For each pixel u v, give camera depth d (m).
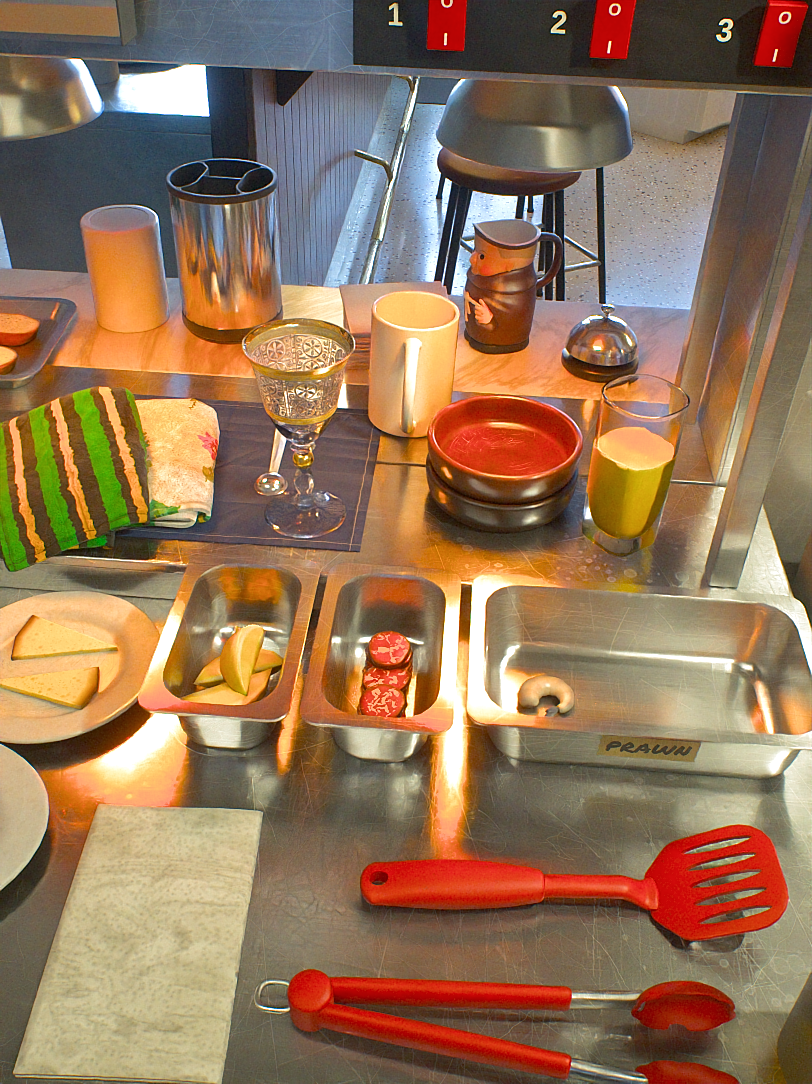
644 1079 0.578
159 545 0.905
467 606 0.895
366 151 4.120
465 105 0.752
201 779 0.765
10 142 2.113
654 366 1.179
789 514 1.021
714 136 4.938
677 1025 0.631
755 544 0.930
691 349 1.032
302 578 0.844
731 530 0.845
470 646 0.788
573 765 0.785
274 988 0.642
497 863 0.692
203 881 0.694
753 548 0.925
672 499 0.980
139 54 0.638
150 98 2.131
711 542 0.882
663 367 1.178
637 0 0.596
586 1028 0.628
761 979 0.655
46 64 0.767
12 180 2.162
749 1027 0.631
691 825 0.745
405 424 1.000
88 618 0.878
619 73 0.621
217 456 1.010
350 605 0.853
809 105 0.793
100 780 0.761
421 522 0.941
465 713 0.822
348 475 0.994
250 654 0.811
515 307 1.148
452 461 0.903
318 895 0.693
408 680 0.816
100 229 1.135
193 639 0.825
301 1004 0.605
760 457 0.800
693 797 0.764
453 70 0.630
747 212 0.952
